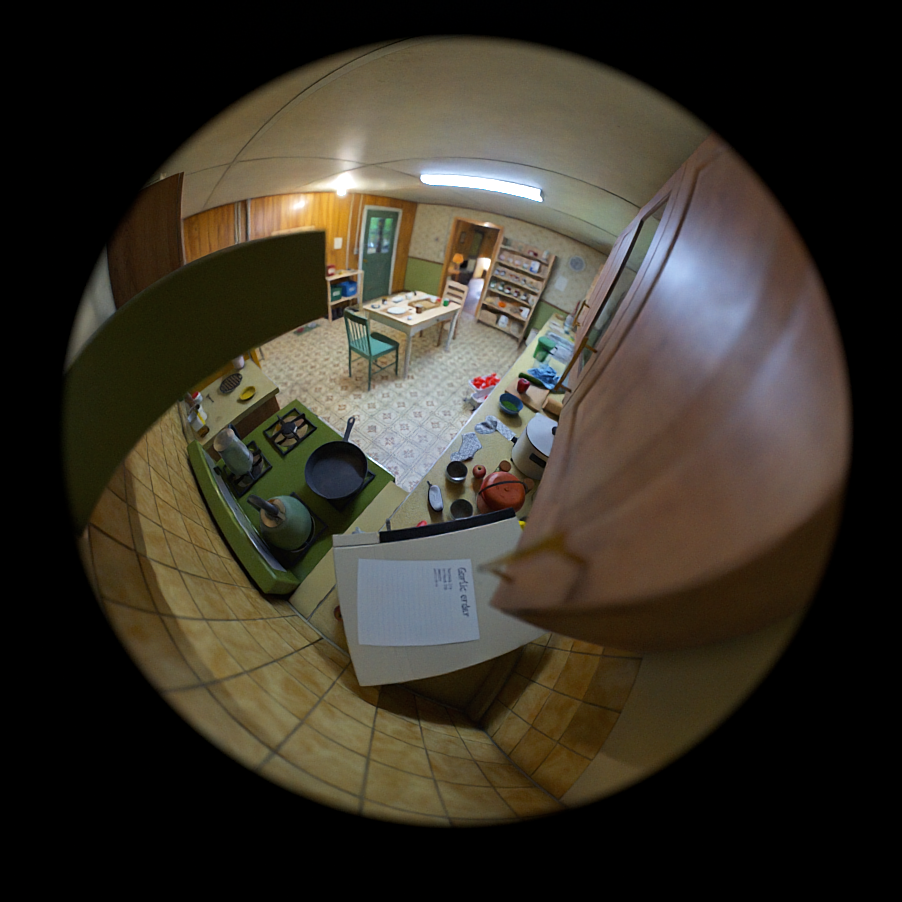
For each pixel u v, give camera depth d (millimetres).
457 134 444
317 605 495
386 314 2194
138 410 61
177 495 279
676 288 141
